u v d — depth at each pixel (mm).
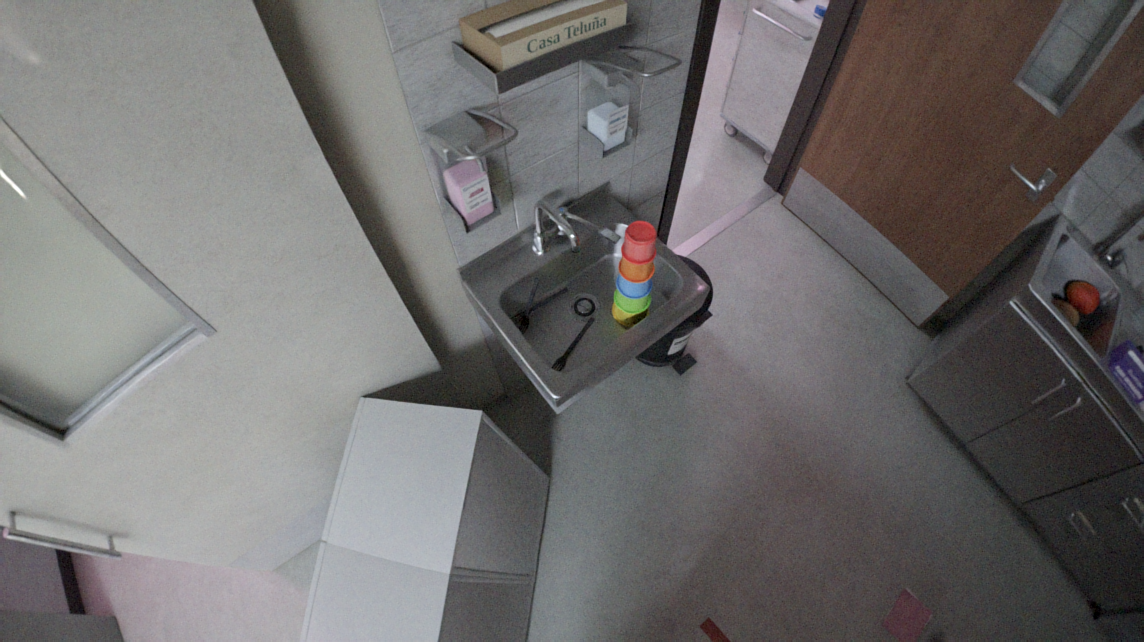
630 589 1627
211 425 884
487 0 717
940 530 1666
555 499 1793
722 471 1838
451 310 1335
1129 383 991
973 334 1485
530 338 1309
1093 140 1023
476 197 955
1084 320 1367
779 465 1843
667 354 1955
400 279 1106
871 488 1777
